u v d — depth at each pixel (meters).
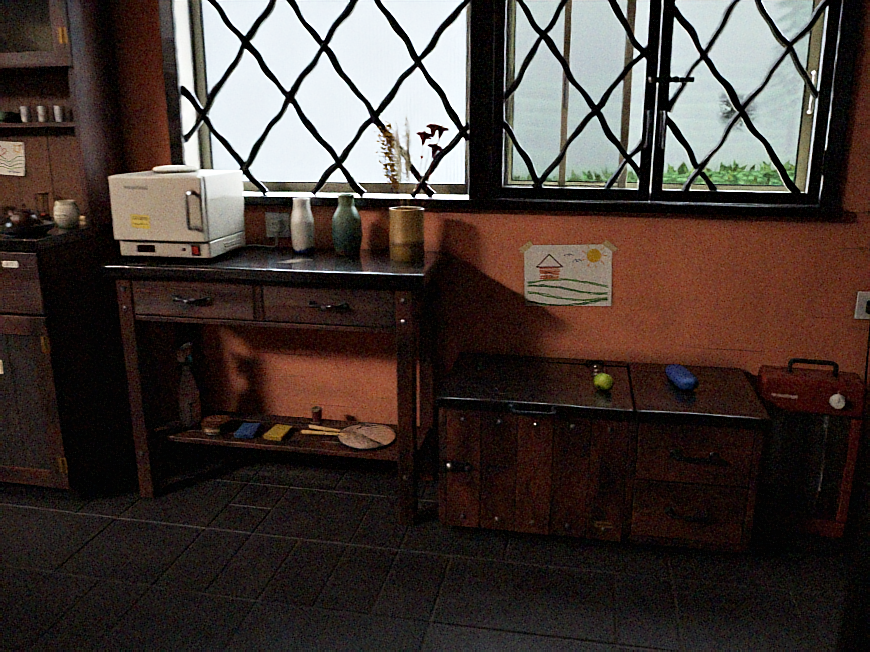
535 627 1.805
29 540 2.176
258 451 2.719
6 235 2.192
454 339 2.477
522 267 2.372
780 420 2.174
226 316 2.209
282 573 2.025
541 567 2.052
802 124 2.207
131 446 2.640
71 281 2.282
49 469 2.325
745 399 2.036
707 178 2.183
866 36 2.022
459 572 2.030
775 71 2.074
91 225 2.363
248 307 2.188
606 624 1.814
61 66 2.227
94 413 2.424
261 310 2.184
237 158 2.465
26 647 1.725
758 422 1.904
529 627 1.805
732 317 2.285
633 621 1.824
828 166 2.105
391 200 2.353
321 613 1.859
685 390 2.091
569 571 2.033
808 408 2.051
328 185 2.550
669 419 1.950
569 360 2.374
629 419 1.967
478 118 2.260
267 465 2.666
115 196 2.193
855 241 2.161
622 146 2.208
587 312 2.368
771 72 2.070
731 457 1.958
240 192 2.381
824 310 2.227
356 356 2.561
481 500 2.133
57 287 2.220
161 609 1.870
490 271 2.395
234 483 2.532
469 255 2.395
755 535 2.148
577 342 2.399
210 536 2.206
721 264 2.252
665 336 2.340
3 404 2.296
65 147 2.544
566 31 2.212
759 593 1.928
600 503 2.064
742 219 2.207
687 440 1.969
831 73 2.041
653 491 2.024
